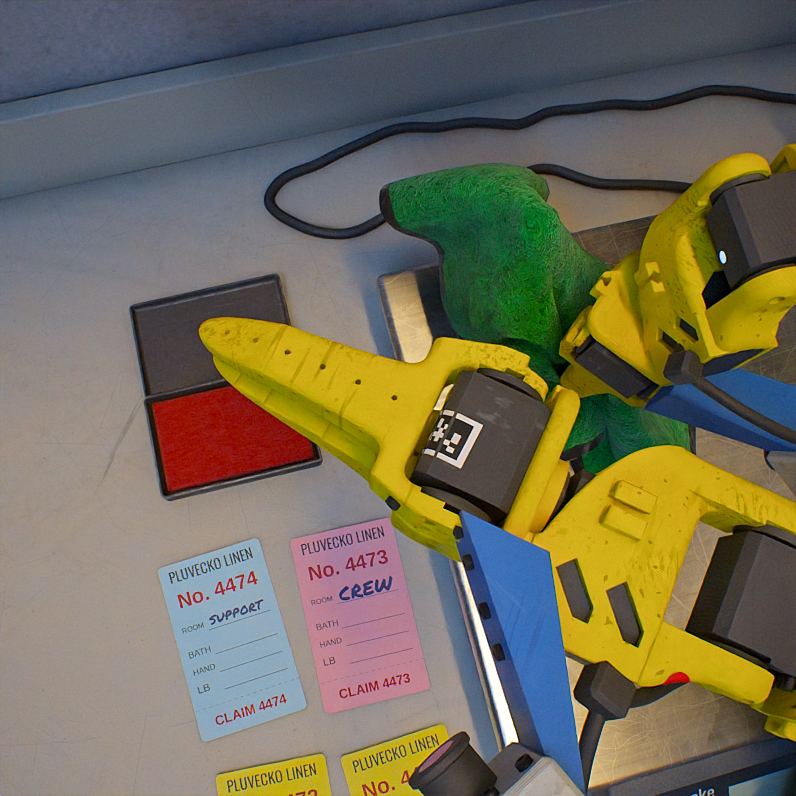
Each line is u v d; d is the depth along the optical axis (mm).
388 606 552
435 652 545
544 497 217
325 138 642
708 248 309
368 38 562
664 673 207
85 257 609
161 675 535
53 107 540
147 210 621
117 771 519
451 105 650
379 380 208
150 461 572
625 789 473
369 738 530
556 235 377
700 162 649
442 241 448
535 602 184
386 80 598
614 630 206
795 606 211
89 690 531
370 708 535
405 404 205
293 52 557
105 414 579
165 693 532
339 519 566
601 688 198
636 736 470
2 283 602
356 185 632
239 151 637
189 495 559
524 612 183
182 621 544
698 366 304
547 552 188
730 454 516
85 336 593
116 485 566
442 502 197
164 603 547
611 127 654
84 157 595
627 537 211
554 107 648
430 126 640
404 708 536
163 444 561
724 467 513
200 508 564
